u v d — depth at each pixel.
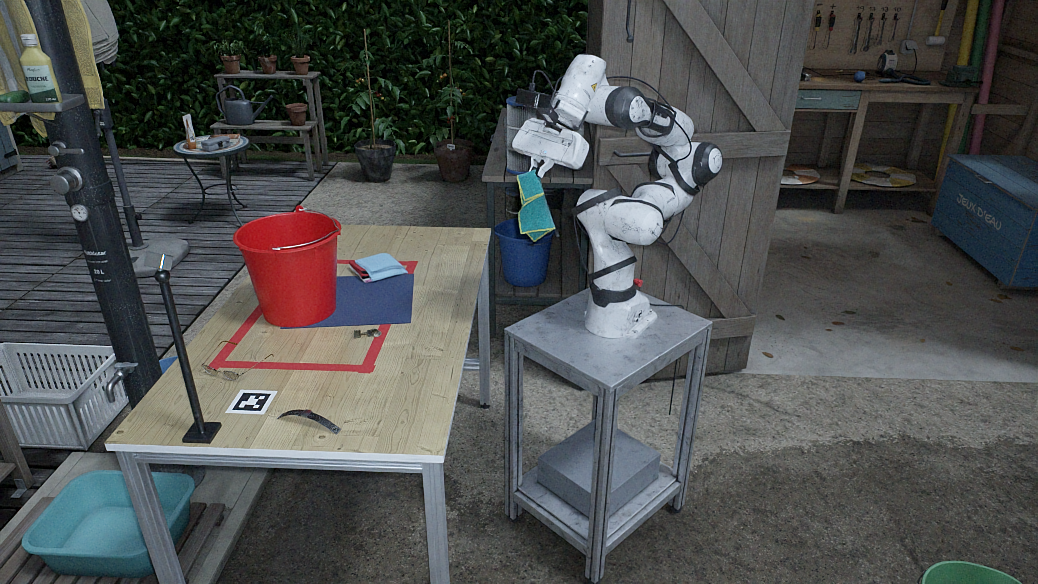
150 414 1.577
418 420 1.568
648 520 2.336
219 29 5.570
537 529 2.296
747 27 2.391
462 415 2.819
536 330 1.991
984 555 2.217
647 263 2.742
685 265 2.758
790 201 4.989
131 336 2.107
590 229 1.880
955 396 2.964
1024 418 2.836
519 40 5.539
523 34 5.458
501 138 3.444
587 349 1.906
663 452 2.635
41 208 4.733
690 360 2.100
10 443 2.327
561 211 4.175
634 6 2.284
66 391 2.888
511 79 5.618
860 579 2.133
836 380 3.060
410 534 2.272
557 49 5.488
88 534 2.166
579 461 2.218
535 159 1.704
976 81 4.256
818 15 4.648
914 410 2.876
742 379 3.060
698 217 2.693
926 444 2.689
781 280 3.889
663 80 2.418
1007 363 3.176
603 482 1.902
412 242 2.426
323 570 2.143
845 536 2.282
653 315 2.056
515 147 1.737
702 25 2.337
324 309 1.936
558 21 5.429
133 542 2.140
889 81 4.414
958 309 3.617
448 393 1.659
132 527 2.193
